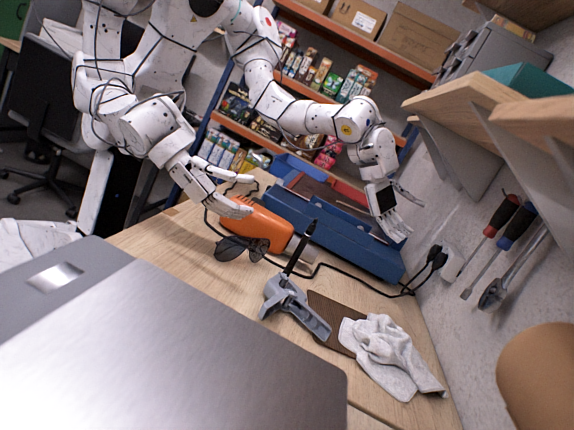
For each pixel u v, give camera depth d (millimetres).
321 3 2376
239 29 1238
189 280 681
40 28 2721
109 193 1252
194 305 508
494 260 877
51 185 2507
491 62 1152
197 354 431
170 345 424
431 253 1094
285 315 730
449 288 1018
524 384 376
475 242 1013
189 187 804
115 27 990
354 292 988
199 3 1090
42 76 2102
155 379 374
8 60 2457
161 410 347
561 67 1054
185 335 449
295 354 518
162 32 1106
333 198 1516
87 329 388
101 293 444
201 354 434
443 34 2292
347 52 2764
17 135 3025
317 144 2503
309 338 698
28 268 433
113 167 1228
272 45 1241
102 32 977
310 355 532
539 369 369
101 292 446
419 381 710
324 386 486
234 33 1254
